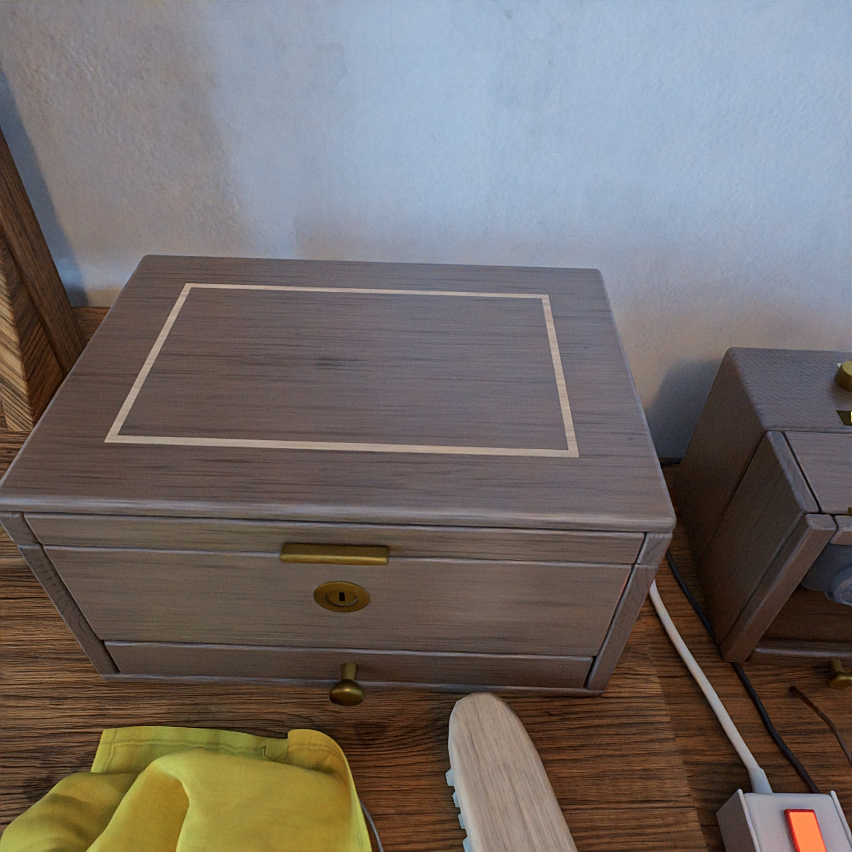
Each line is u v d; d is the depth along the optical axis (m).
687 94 0.439
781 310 0.557
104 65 0.418
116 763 0.336
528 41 0.415
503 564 0.286
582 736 0.354
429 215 0.491
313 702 0.363
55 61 0.415
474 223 0.496
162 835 0.292
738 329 0.569
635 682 0.375
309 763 0.328
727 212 0.496
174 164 0.461
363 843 0.303
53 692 0.364
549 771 0.341
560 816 0.293
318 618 0.318
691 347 0.580
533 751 0.313
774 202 0.492
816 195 0.489
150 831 0.288
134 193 0.474
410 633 0.326
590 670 0.353
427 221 0.494
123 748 0.342
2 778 0.333
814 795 0.390
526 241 0.508
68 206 0.479
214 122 0.443
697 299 0.547
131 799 0.288
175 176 0.466
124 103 0.433
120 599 0.311
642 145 0.461
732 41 0.418
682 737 0.453
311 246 0.505
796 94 0.441
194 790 0.280
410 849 0.315
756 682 0.482
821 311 0.559
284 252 0.508
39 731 0.349
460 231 0.500
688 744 0.450
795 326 0.568
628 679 0.377
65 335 0.420
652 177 0.476
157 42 0.410
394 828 0.321
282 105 0.437
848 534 0.383
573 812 0.327
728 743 0.451
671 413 0.633
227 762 0.289
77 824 0.295
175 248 0.503
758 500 0.443
